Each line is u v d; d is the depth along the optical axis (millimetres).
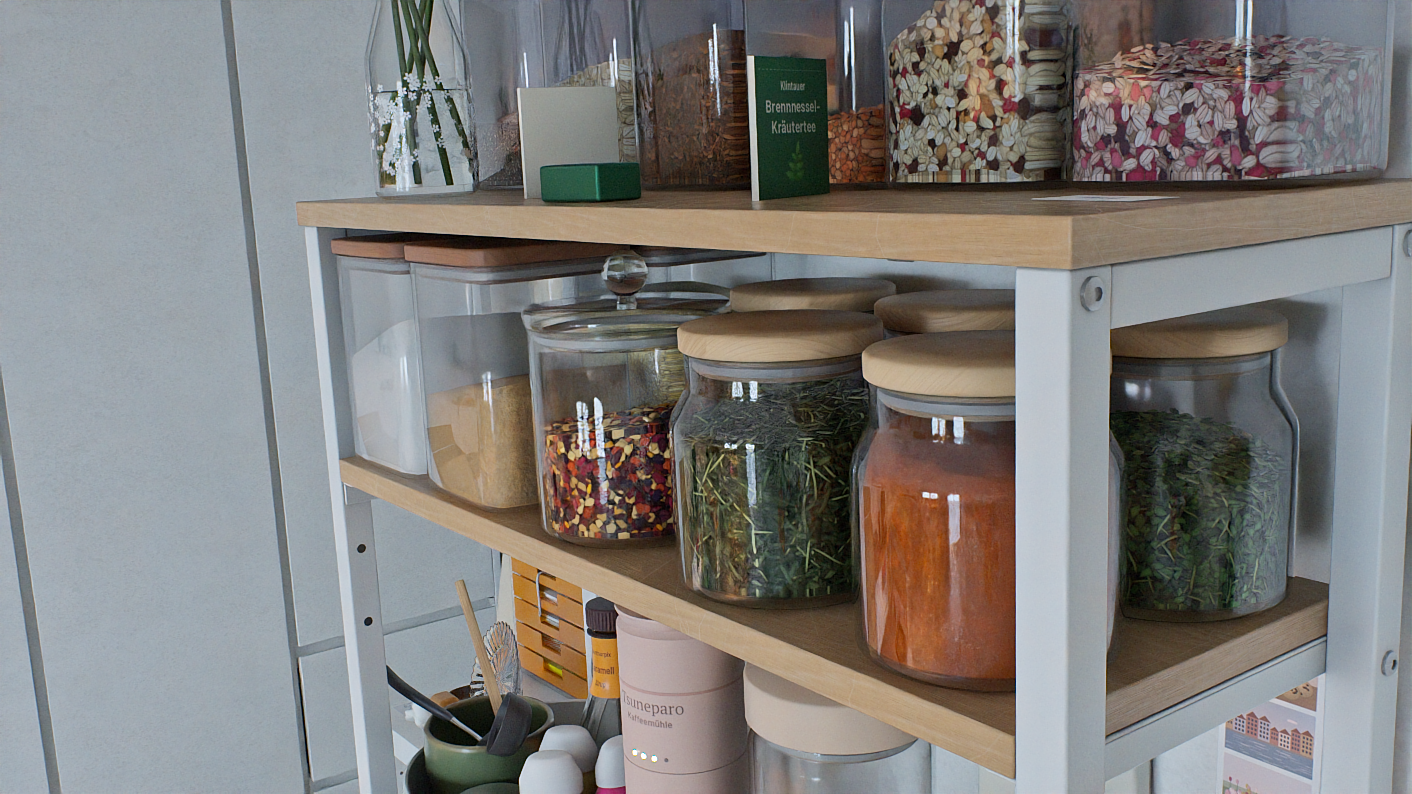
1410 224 492
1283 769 607
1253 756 618
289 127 2642
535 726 946
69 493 2481
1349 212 460
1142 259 402
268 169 2627
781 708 682
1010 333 504
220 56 2547
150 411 2550
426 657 2965
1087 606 403
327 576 2803
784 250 472
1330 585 527
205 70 2534
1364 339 502
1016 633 415
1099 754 416
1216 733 633
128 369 2517
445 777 880
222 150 2571
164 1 2476
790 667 509
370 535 880
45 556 2470
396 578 2898
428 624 2958
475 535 713
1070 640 400
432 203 702
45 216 2401
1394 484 509
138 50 2459
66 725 2528
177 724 2653
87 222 2443
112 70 2437
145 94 2476
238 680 2716
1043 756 413
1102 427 397
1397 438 506
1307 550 583
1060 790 409
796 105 570
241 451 2663
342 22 2679
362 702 892
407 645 2933
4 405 2419
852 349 534
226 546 2668
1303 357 571
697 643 731
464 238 768
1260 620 511
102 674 2556
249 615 2714
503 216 632
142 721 2612
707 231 506
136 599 2577
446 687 3004
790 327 547
